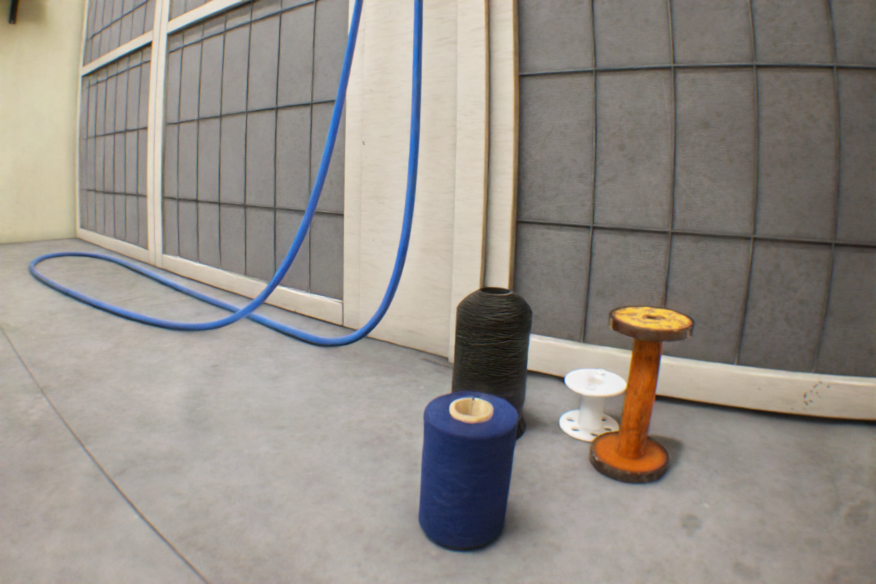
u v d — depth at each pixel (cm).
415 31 58.8
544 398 50.9
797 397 37.6
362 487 35.0
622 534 27.3
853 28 34.0
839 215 36.6
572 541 27.4
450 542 27.4
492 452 26.9
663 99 48.1
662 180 48.7
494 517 27.6
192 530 27.9
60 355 55.4
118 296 87.2
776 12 39.4
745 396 41.3
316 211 80.8
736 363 43.5
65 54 151.2
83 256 125.4
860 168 34.9
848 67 34.9
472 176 59.7
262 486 34.2
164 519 28.6
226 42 96.5
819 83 37.2
